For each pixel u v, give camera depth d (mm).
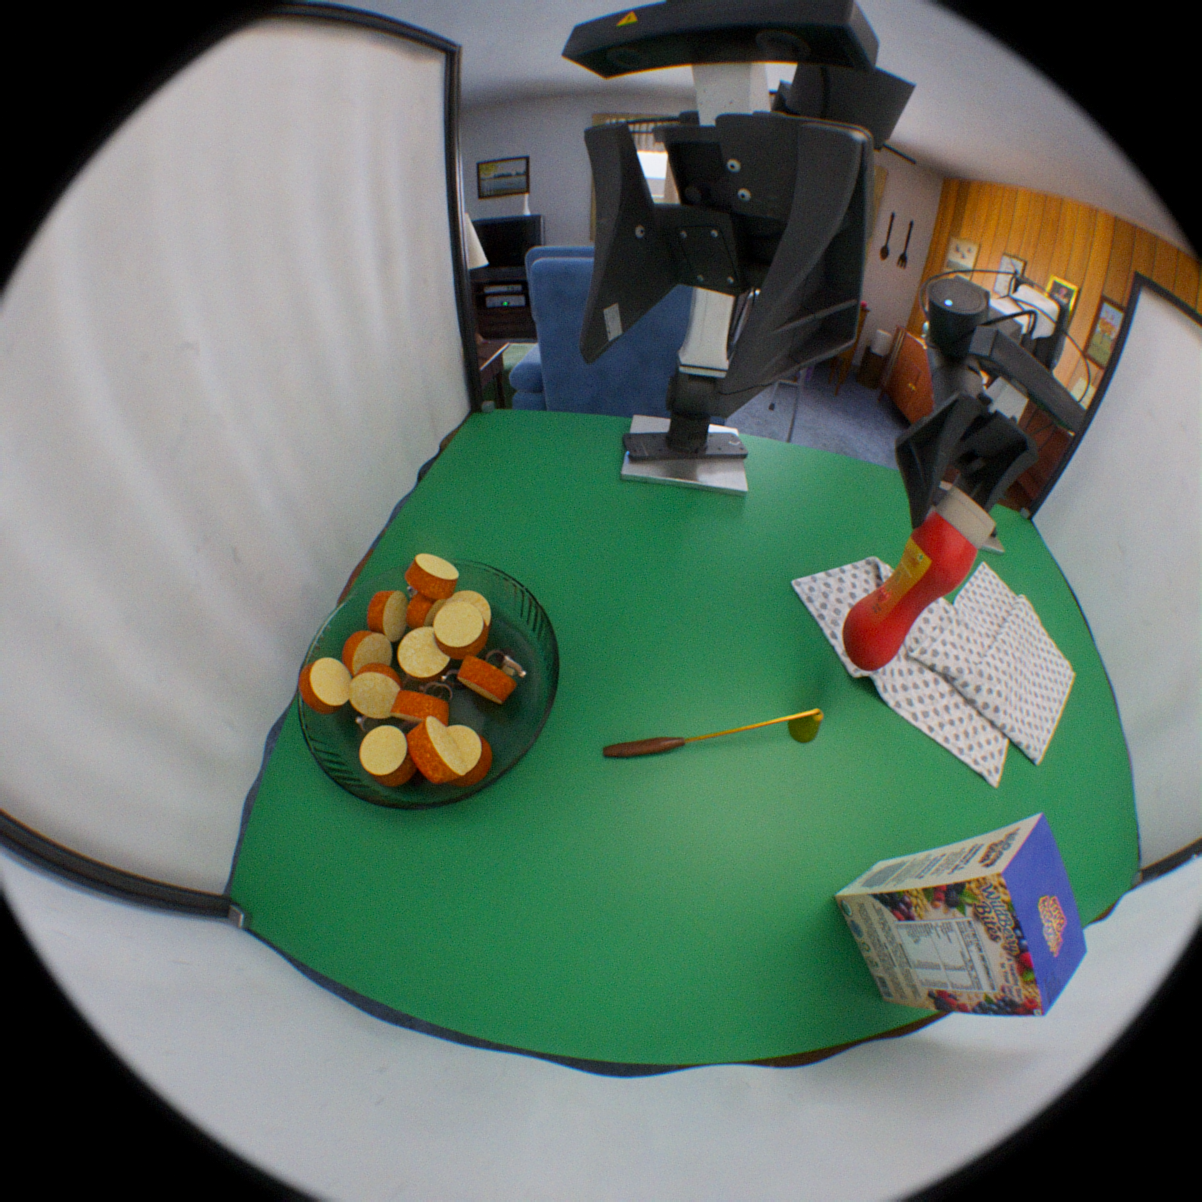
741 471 621
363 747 317
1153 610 284
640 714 390
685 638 445
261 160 124
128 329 104
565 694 400
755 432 2320
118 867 104
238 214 145
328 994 184
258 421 279
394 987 210
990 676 373
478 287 2944
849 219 91
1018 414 402
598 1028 207
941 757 350
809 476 651
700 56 57
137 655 176
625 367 1229
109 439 123
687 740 357
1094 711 355
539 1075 156
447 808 323
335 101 135
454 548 515
